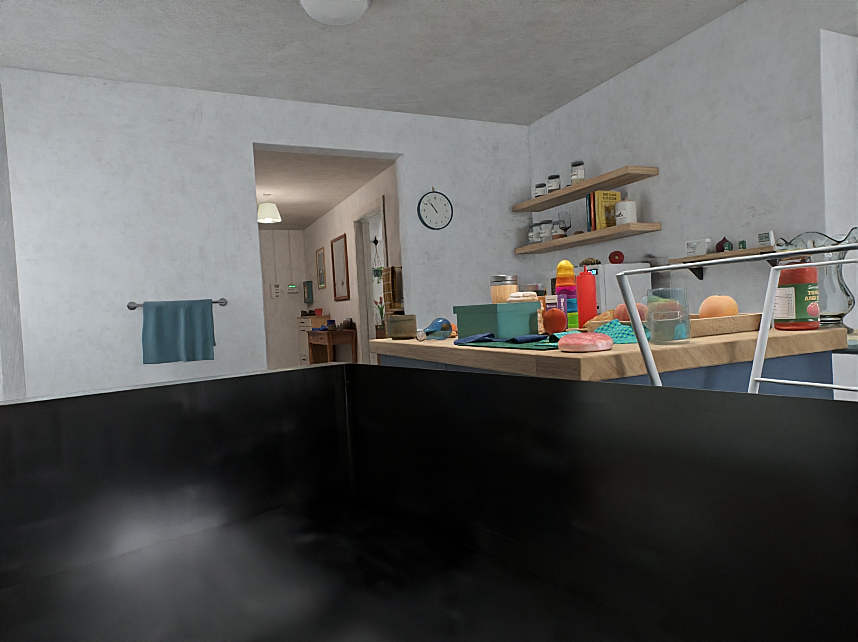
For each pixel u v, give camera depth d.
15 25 2.414
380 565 0.654
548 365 0.899
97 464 0.719
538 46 2.847
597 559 0.548
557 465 0.579
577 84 3.372
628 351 0.872
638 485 0.508
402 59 2.903
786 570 0.419
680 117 2.890
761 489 0.428
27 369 2.811
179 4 2.307
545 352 0.932
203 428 0.801
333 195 6.073
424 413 0.750
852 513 0.385
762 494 0.428
